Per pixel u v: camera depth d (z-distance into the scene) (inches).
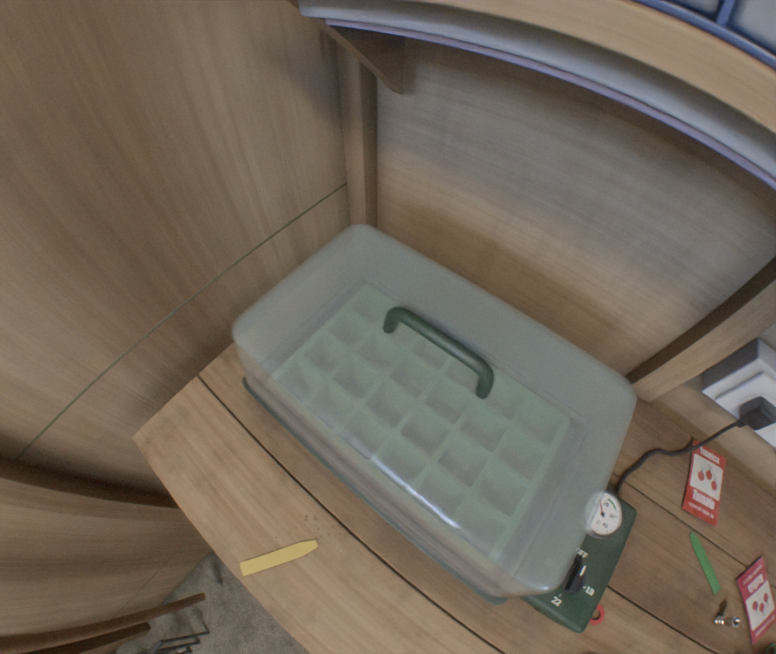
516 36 5.78
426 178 20.01
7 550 13.08
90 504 16.30
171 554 31.83
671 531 13.35
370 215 24.93
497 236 19.44
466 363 9.24
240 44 11.74
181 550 33.42
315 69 15.43
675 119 5.06
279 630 36.21
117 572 24.43
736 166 8.69
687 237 11.79
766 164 4.00
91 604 22.91
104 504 17.38
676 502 14.13
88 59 7.87
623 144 11.42
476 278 23.22
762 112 2.89
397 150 19.92
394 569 14.08
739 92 2.98
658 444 15.97
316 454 14.05
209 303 18.93
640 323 16.26
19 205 8.53
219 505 14.98
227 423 17.30
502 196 17.31
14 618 14.65
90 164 9.97
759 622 9.26
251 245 19.19
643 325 16.19
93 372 14.49
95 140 9.65
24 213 8.80
